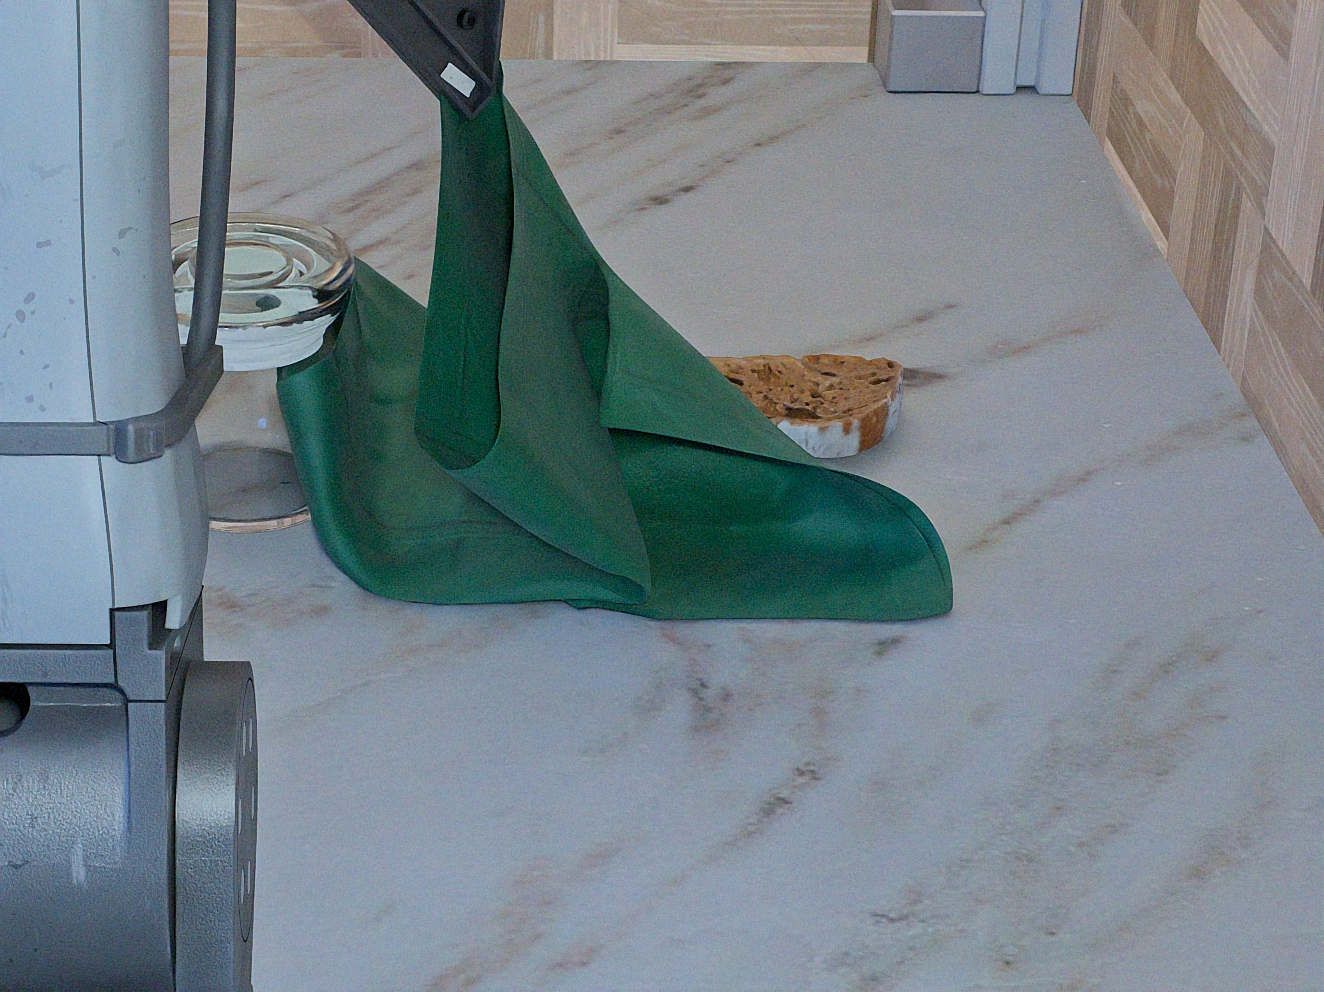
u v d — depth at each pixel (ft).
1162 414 3.193
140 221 1.418
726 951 2.321
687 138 3.861
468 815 2.473
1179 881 2.428
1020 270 3.522
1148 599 2.837
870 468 3.056
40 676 1.431
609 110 3.940
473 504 2.857
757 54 4.126
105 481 1.417
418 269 3.458
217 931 1.484
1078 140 3.908
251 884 1.596
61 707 1.468
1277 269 3.112
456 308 2.692
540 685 2.658
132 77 1.395
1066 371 3.280
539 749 2.566
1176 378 3.274
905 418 3.161
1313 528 2.977
